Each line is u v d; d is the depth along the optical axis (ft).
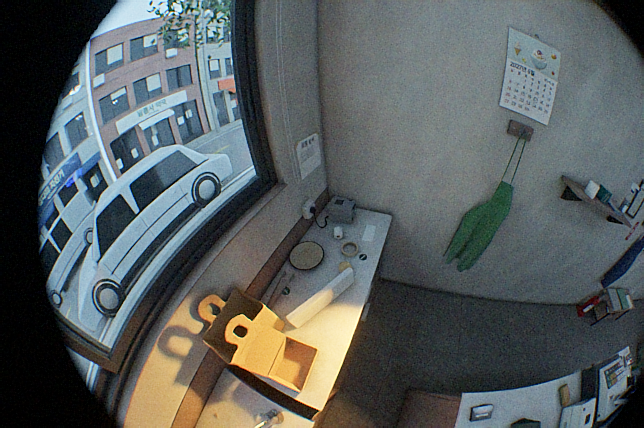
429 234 3.985
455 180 2.985
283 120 2.114
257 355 1.436
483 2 0.918
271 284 2.568
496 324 4.194
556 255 2.972
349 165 3.502
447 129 2.485
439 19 1.390
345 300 2.452
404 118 2.608
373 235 3.438
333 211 3.529
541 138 1.869
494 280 4.284
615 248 1.739
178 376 0.737
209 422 0.688
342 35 1.918
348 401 2.913
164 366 0.624
